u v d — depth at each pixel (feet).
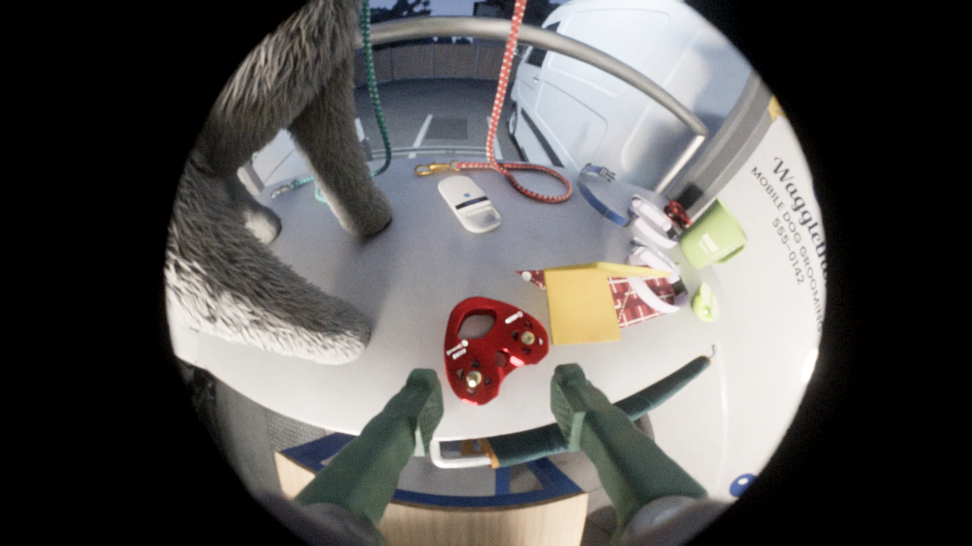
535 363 0.526
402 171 1.002
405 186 0.939
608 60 0.588
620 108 2.476
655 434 1.904
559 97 4.463
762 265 0.816
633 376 0.632
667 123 1.710
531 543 0.368
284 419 1.624
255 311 0.168
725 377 1.124
